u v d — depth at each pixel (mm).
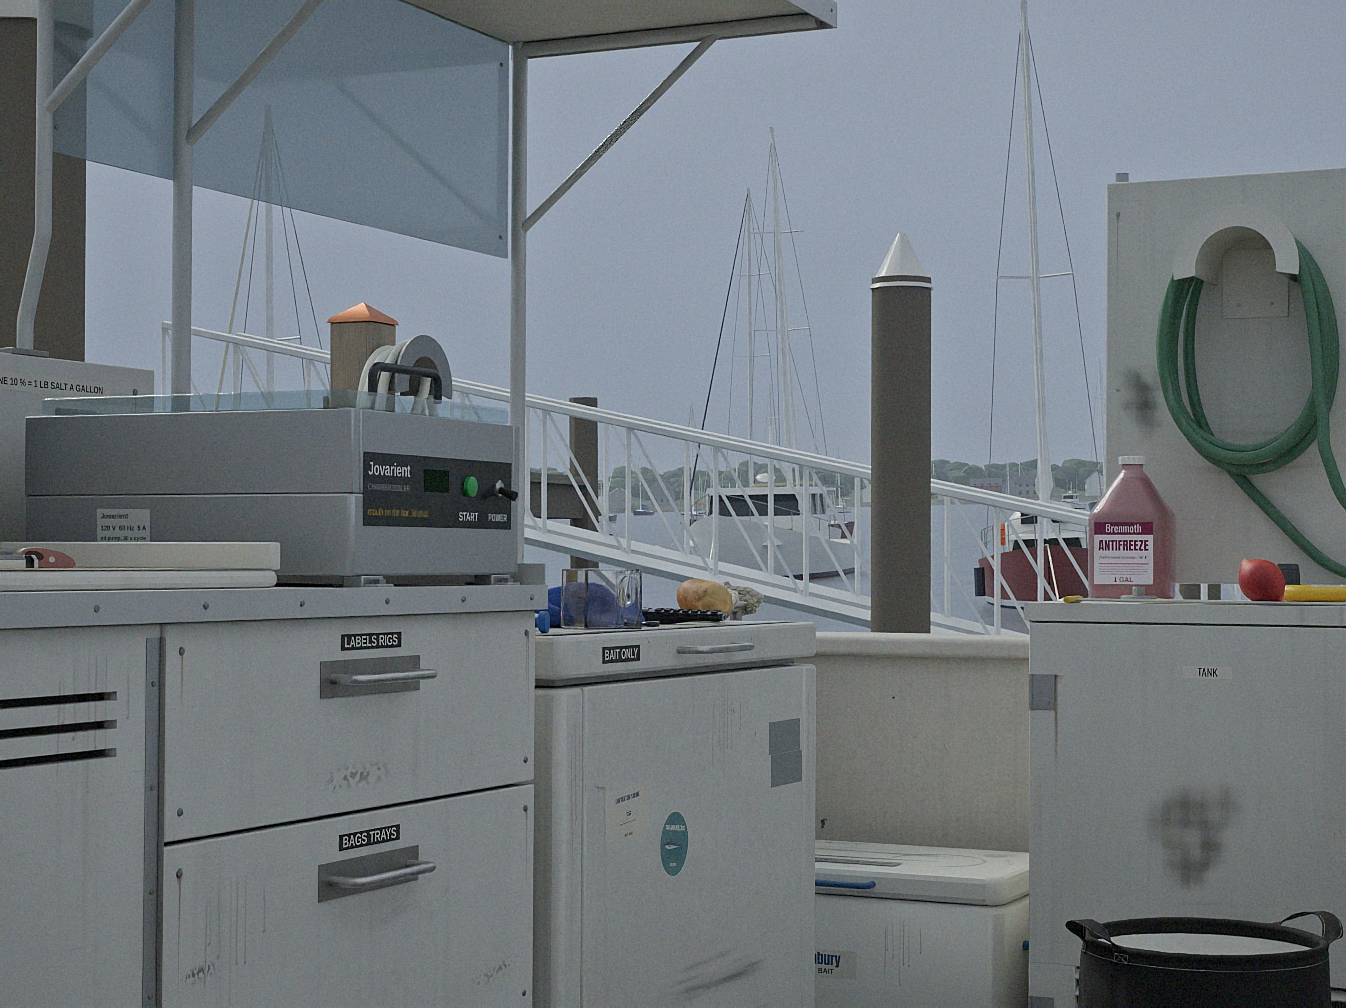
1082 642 3929
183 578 2178
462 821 2510
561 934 2711
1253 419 4279
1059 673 3945
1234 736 3815
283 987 2215
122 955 2004
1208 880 3828
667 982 2957
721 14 3493
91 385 2792
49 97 2687
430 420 2484
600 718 2797
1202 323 4323
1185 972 3209
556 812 2712
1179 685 3856
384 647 2373
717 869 3094
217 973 2123
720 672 3144
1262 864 3791
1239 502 4286
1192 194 4337
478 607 2517
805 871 3365
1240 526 4285
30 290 2692
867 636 4658
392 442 2417
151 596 2021
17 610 1870
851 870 4182
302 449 2376
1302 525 4236
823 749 4718
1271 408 4265
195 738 2096
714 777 3087
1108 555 4187
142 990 2027
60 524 2509
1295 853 3769
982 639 4553
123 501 2473
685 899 3006
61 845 1935
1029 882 3959
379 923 2363
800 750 3349
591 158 3627
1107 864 3902
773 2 3416
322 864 2271
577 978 2742
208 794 2112
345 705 2310
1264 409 4271
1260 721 3798
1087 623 3942
